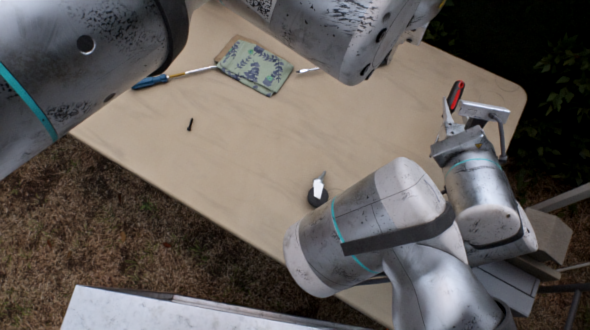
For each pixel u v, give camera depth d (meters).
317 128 0.952
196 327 0.788
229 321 0.792
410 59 1.031
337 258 0.389
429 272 0.357
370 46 0.216
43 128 0.175
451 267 0.358
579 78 1.111
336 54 0.225
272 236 0.852
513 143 1.596
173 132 0.946
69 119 0.187
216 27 1.067
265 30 0.258
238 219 0.865
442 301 0.347
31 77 0.158
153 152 0.925
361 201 0.378
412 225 0.349
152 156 0.921
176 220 1.613
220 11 1.089
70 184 1.669
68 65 0.168
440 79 1.008
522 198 1.659
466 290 0.351
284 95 0.987
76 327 0.786
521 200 1.574
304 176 0.905
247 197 0.885
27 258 1.552
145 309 0.800
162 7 0.192
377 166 0.915
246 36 1.056
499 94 0.992
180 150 0.928
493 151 0.668
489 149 0.665
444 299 0.347
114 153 0.924
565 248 0.803
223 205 0.877
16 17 0.150
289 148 0.931
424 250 0.357
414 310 0.360
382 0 0.199
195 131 0.947
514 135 1.357
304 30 0.227
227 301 1.495
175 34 0.210
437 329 0.344
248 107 0.973
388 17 0.209
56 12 0.159
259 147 0.932
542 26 1.095
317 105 0.976
